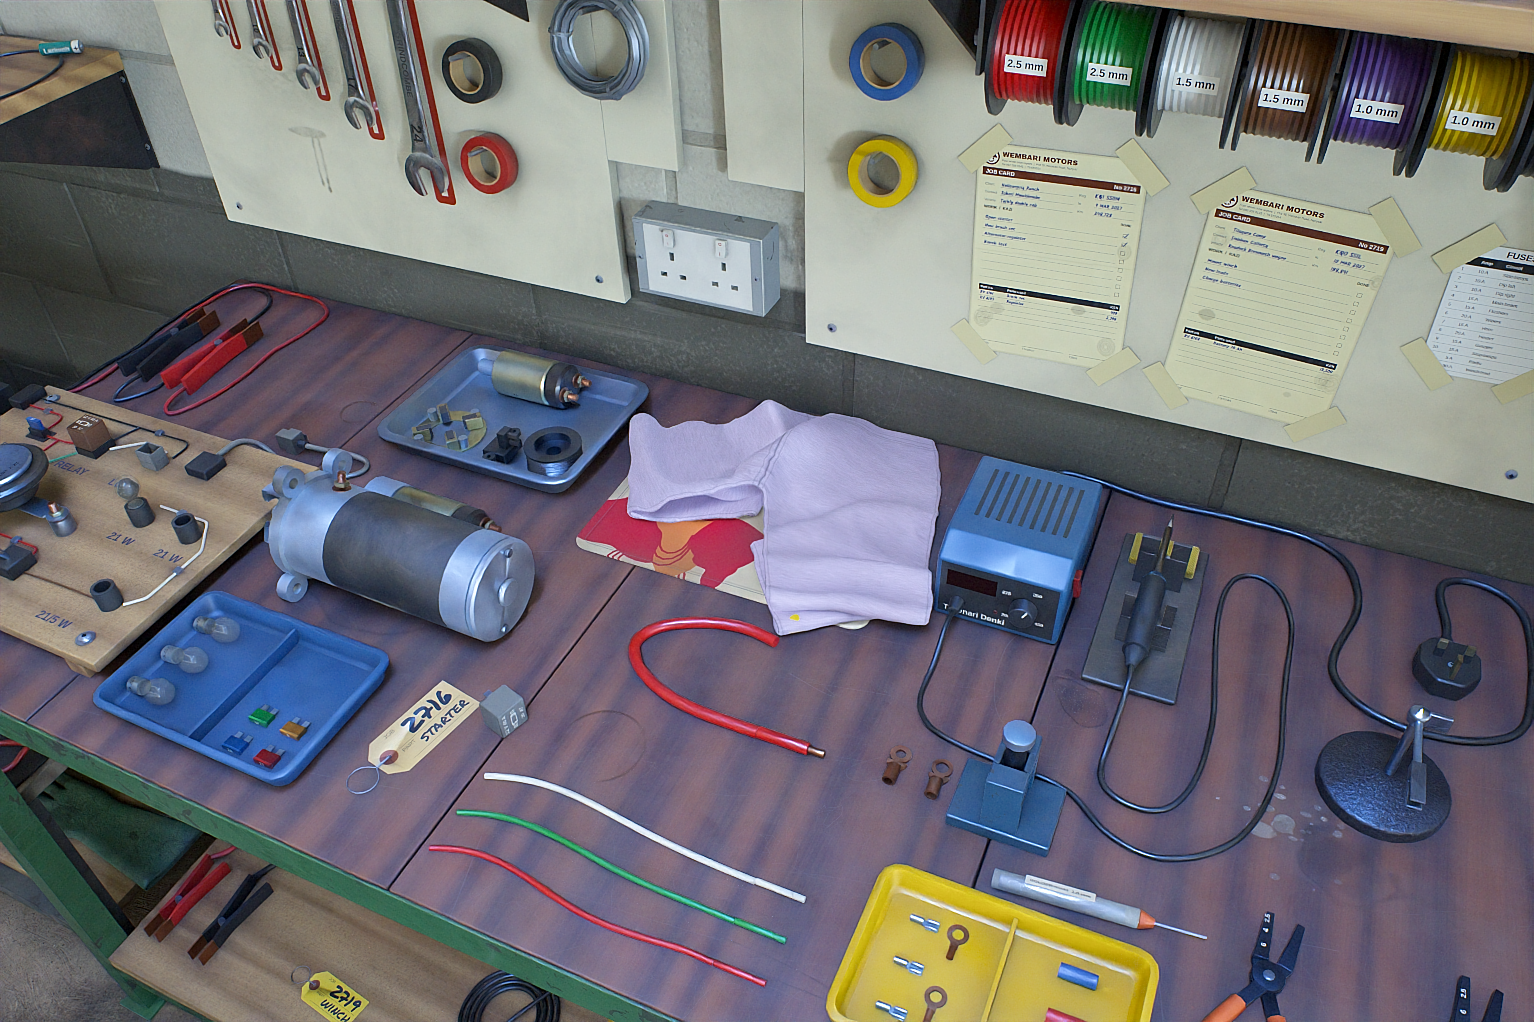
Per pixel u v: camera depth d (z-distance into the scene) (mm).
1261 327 1000
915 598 1027
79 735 969
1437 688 954
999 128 990
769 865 859
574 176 1213
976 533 1007
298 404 1337
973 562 998
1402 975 776
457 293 1423
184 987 1567
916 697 978
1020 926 806
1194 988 775
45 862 1464
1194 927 809
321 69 1266
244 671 1015
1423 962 782
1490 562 1066
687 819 892
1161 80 782
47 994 1727
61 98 1365
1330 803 878
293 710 980
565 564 1116
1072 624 1037
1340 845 855
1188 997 771
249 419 1317
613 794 911
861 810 894
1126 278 1025
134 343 1795
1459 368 949
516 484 1212
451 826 892
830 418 1245
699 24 1068
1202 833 868
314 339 1446
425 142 1238
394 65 1221
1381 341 964
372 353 1416
